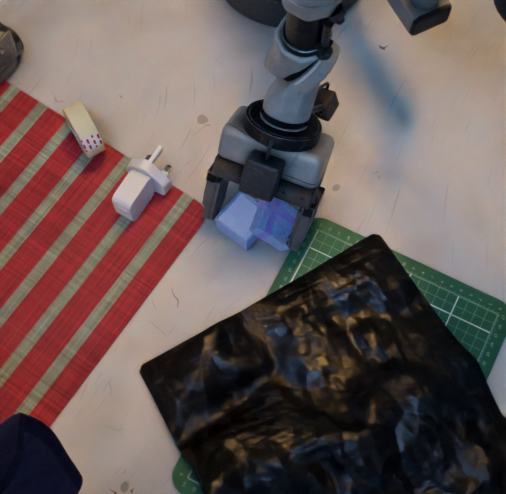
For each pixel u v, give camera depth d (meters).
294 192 0.779
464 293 0.841
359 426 0.770
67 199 0.877
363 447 0.765
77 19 0.952
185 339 0.829
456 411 0.789
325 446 0.762
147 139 0.902
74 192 0.880
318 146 0.770
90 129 0.848
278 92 0.738
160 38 0.944
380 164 0.891
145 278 0.848
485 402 0.797
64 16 0.954
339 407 0.788
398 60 0.933
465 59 0.933
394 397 0.782
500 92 0.919
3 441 0.471
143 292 0.843
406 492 0.772
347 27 0.947
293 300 0.830
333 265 0.846
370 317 0.830
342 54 0.936
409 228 0.867
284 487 0.758
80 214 0.872
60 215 0.871
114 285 0.846
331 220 0.870
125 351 0.825
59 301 0.841
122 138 0.902
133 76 0.928
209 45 0.940
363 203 0.876
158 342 0.828
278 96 0.739
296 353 0.811
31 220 0.870
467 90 0.920
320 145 0.772
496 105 0.914
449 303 0.837
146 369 0.813
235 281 0.848
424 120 0.908
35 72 0.930
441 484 0.778
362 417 0.773
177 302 0.841
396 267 0.844
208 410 0.799
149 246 0.860
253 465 0.753
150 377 0.808
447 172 0.887
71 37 0.945
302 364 0.808
